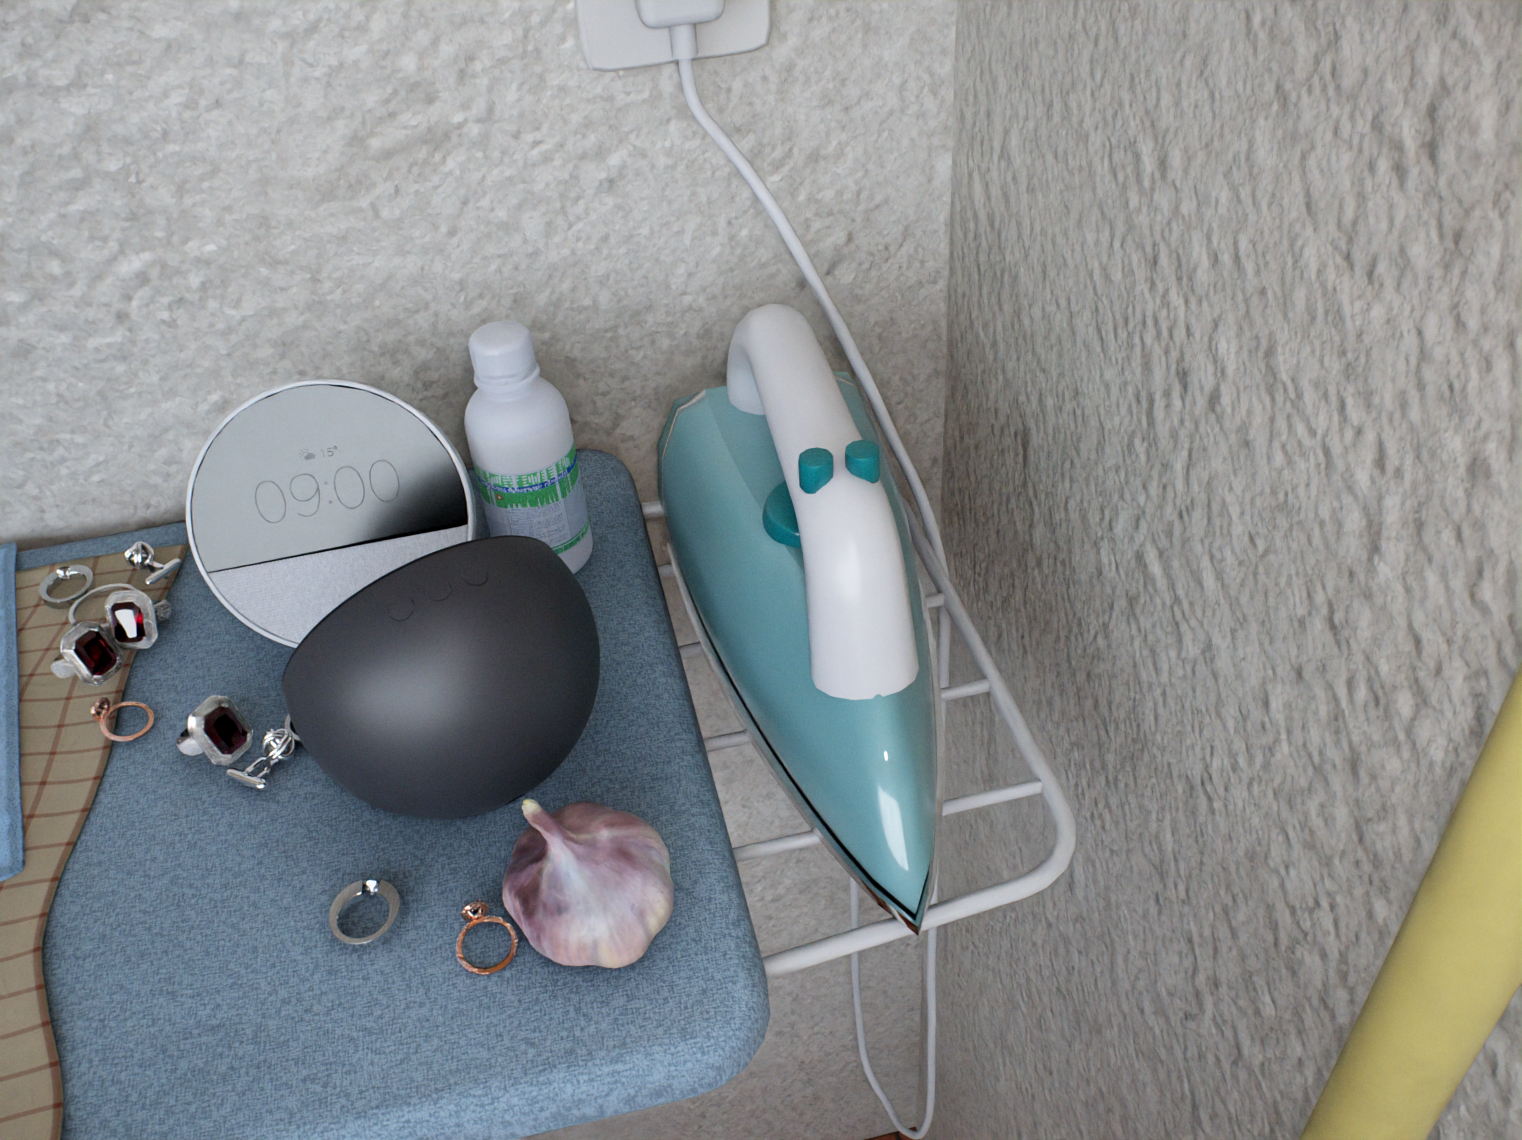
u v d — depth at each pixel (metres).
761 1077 1.128
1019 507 0.625
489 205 0.584
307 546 0.512
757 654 0.488
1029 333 0.567
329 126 0.545
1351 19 0.312
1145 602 0.502
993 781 0.760
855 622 0.424
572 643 0.435
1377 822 0.370
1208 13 0.375
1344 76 0.320
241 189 0.553
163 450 0.622
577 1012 0.403
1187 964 0.527
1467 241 0.289
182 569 0.592
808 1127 1.208
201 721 0.484
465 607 0.411
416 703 0.404
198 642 0.551
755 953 0.422
